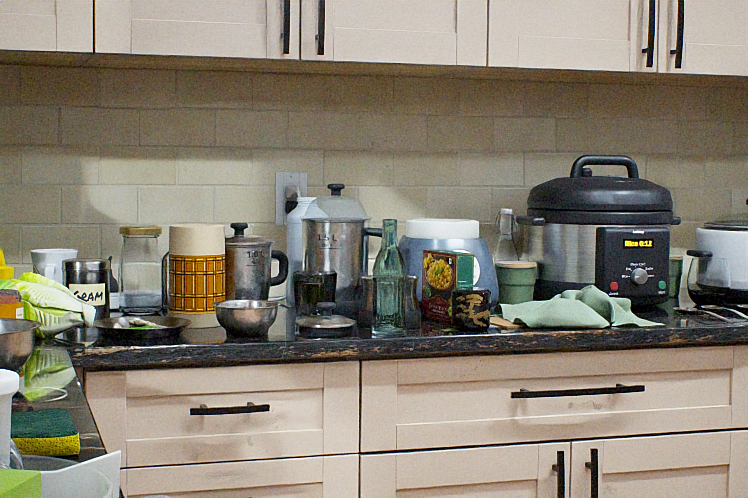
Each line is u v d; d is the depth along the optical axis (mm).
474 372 2130
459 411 2136
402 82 2684
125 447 1958
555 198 2464
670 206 2498
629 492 2250
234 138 2582
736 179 2956
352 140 2660
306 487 2062
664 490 2272
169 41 2207
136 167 2525
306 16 2279
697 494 2294
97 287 2192
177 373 1974
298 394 2046
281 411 2039
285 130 2614
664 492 2272
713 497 2305
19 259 2470
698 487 2293
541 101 2787
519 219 2538
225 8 2241
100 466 930
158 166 2539
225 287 2252
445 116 2720
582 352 2190
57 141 2474
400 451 2115
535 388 2176
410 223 2443
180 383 1977
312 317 2129
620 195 2420
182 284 2145
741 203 2965
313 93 2626
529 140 2785
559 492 2160
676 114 2893
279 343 1996
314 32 2286
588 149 2831
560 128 2806
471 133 2742
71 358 1810
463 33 2374
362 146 2668
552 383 2186
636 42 2488
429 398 2117
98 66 2469
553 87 2793
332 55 2299
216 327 2157
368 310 2164
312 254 2312
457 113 2729
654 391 2249
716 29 2550
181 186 2558
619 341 2183
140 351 1929
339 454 2076
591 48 2459
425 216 2725
